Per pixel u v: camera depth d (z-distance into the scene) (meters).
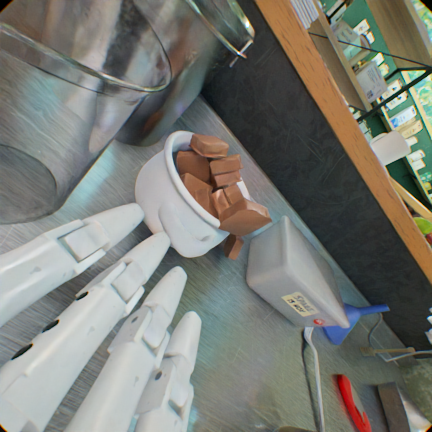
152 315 0.072
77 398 0.128
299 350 0.331
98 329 0.052
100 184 0.211
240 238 0.285
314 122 0.383
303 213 0.502
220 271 0.283
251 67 0.360
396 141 0.502
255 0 0.316
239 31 0.182
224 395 0.200
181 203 0.176
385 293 0.584
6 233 0.141
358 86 1.206
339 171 0.423
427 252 0.483
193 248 0.165
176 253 0.241
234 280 0.296
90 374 0.138
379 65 2.870
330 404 0.322
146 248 0.087
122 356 0.057
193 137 0.217
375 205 0.445
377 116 3.196
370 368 0.523
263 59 0.349
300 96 0.366
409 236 0.471
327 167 0.424
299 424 0.254
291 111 0.383
